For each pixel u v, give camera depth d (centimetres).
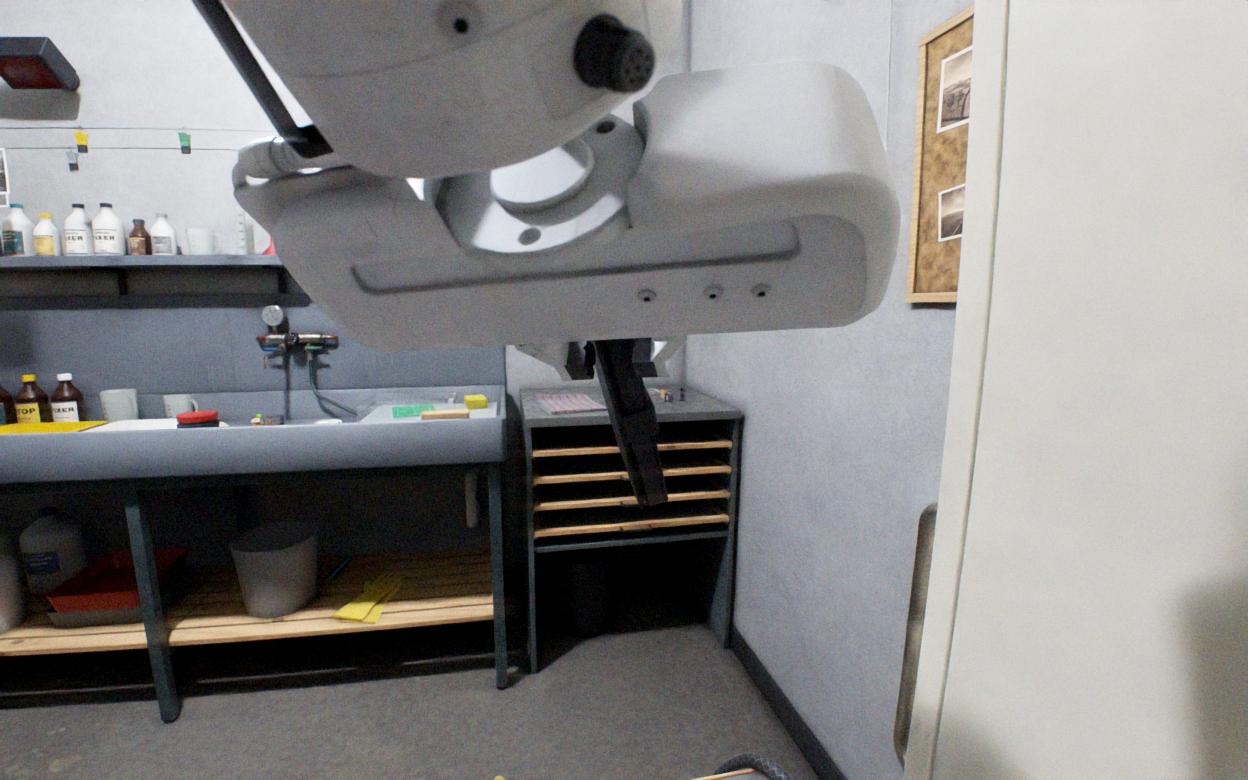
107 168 180.4
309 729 148.4
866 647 115.6
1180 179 14.9
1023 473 20.5
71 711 150.3
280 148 14.5
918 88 94.2
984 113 21.8
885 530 109.4
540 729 150.1
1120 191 16.6
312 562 171.2
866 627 115.6
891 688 107.6
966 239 23.1
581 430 196.1
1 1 166.2
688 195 12.1
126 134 180.1
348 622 161.1
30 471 129.6
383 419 154.1
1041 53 19.0
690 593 220.6
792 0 136.8
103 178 180.6
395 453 146.7
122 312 187.1
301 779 131.5
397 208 14.5
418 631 197.0
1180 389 15.2
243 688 164.2
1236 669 13.7
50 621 156.1
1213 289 14.3
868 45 109.0
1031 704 20.1
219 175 187.8
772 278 15.5
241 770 133.4
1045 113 19.0
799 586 143.2
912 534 101.8
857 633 118.7
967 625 23.3
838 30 118.6
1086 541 18.1
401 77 8.1
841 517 124.3
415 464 148.2
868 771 114.5
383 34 7.5
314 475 146.8
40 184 176.9
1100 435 17.6
